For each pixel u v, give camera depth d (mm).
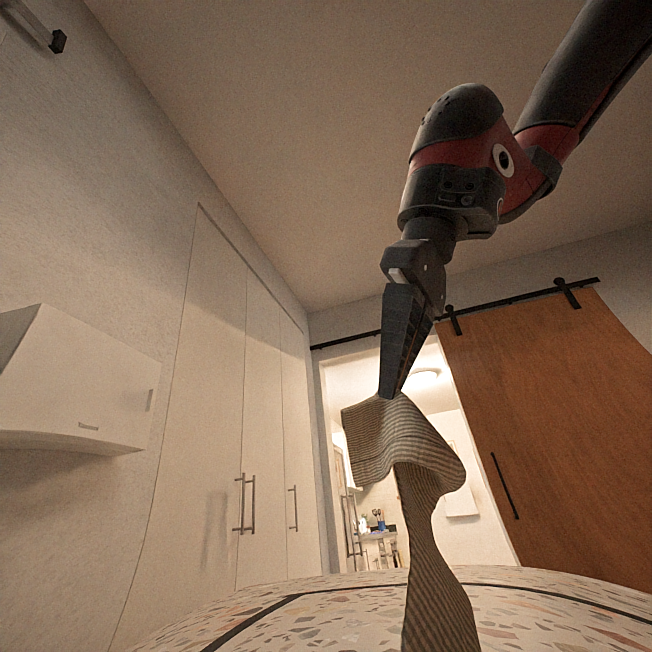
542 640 368
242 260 1962
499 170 393
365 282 2756
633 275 2377
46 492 741
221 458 1299
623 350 2117
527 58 1575
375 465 318
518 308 2422
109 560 831
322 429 2481
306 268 2537
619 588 754
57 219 905
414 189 377
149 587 914
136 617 884
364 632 369
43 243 853
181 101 1538
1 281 758
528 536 1831
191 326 1326
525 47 1545
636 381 2030
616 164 2099
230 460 1351
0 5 1037
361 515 5632
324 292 2811
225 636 474
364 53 1460
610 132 1929
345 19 1372
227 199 1975
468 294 2659
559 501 1862
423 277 337
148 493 948
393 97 1611
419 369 4415
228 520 1249
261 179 1890
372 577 750
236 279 1818
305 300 2878
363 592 579
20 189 854
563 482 1891
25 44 1043
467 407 2202
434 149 378
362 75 1523
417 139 404
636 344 2118
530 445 2004
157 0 1313
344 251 2427
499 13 1446
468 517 5344
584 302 2310
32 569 724
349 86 1553
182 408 1161
